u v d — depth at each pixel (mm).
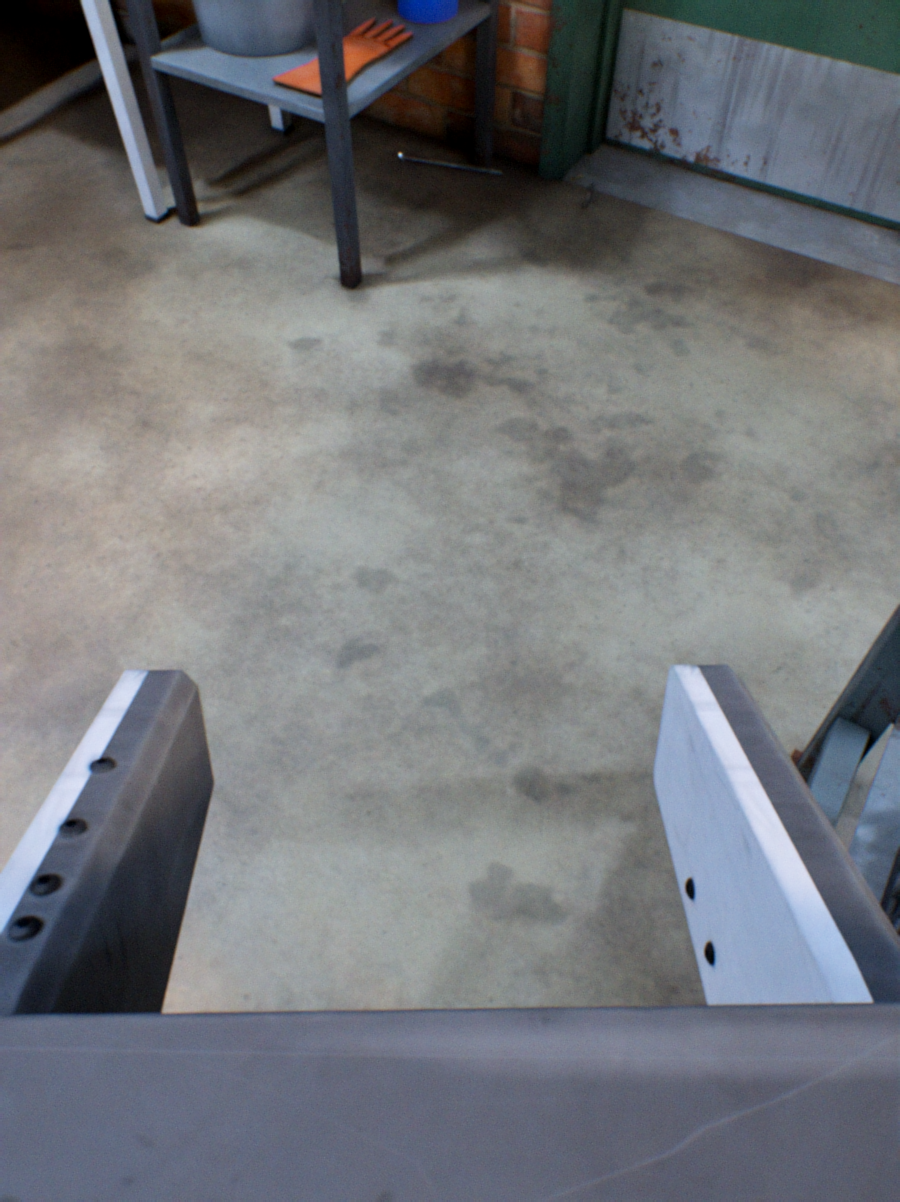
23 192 1938
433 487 1442
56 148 2043
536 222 1877
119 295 1729
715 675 117
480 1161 50
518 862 1086
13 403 1553
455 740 1181
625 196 1933
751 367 1613
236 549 1367
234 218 1882
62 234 1847
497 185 1959
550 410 1547
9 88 2207
